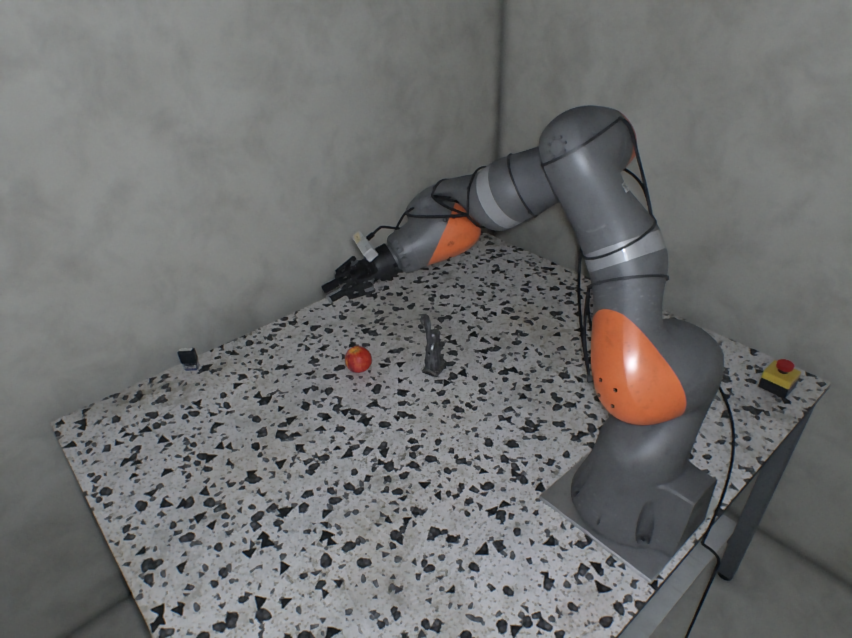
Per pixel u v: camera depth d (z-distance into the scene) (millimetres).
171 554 1194
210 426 1494
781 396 1497
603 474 1152
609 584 1105
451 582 1120
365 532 1219
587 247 1025
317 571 1150
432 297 1957
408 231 1282
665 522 1119
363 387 1595
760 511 1802
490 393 1556
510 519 1231
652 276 975
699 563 1834
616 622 1046
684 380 957
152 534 1235
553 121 990
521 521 1226
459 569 1142
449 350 1716
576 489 1260
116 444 1454
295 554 1183
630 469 1096
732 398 1505
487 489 1297
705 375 971
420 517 1244
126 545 1215
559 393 1545
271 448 1423
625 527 1146
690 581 1787
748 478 1295
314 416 1509
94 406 1574
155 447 1441
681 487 1087
